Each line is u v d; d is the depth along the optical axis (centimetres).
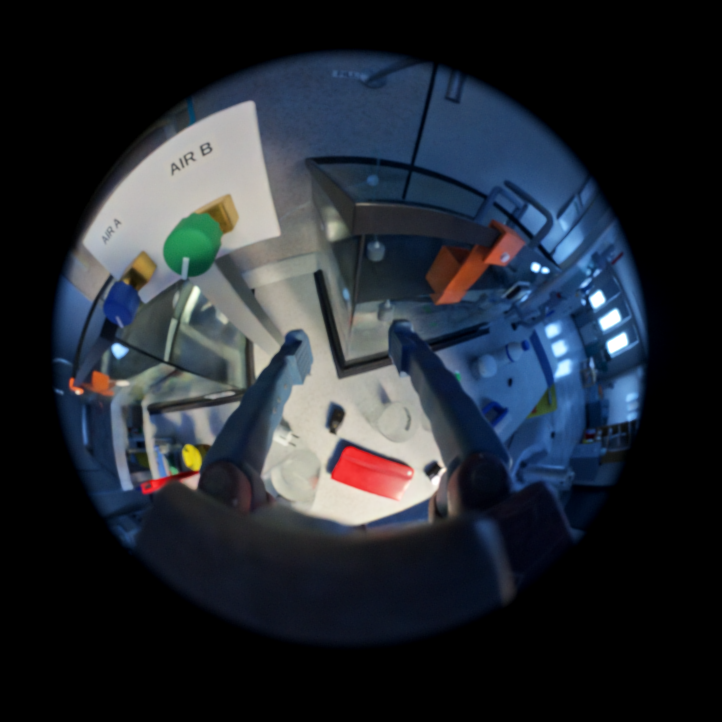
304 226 32.0
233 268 11.2
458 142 10.9
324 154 16.2
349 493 26.5
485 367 31.9
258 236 7.5
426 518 74.0
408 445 30.8
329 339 37.8
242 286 13.0
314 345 37.7
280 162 15.5
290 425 31.2
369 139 13.8
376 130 11.8
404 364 10.5
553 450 80.8
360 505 25.4
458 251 14.1
